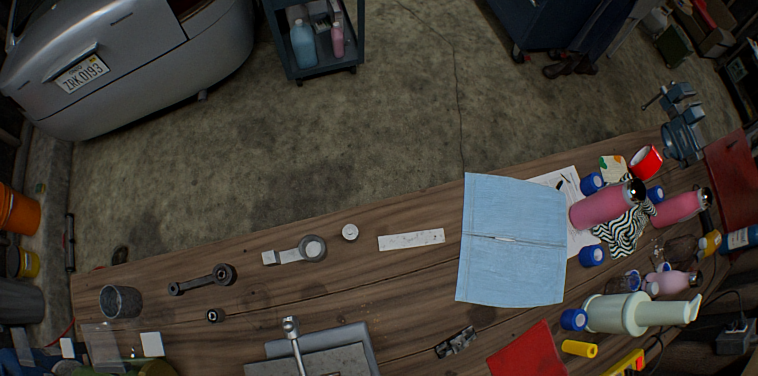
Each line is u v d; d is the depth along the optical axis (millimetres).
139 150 1695
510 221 654
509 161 1674
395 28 1957
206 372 556
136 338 568
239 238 645
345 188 1623
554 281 613
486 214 659
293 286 617
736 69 1900
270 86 1813
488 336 585
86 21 808
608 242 638
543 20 1472
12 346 985
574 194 676
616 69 1941
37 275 1242
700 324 611
